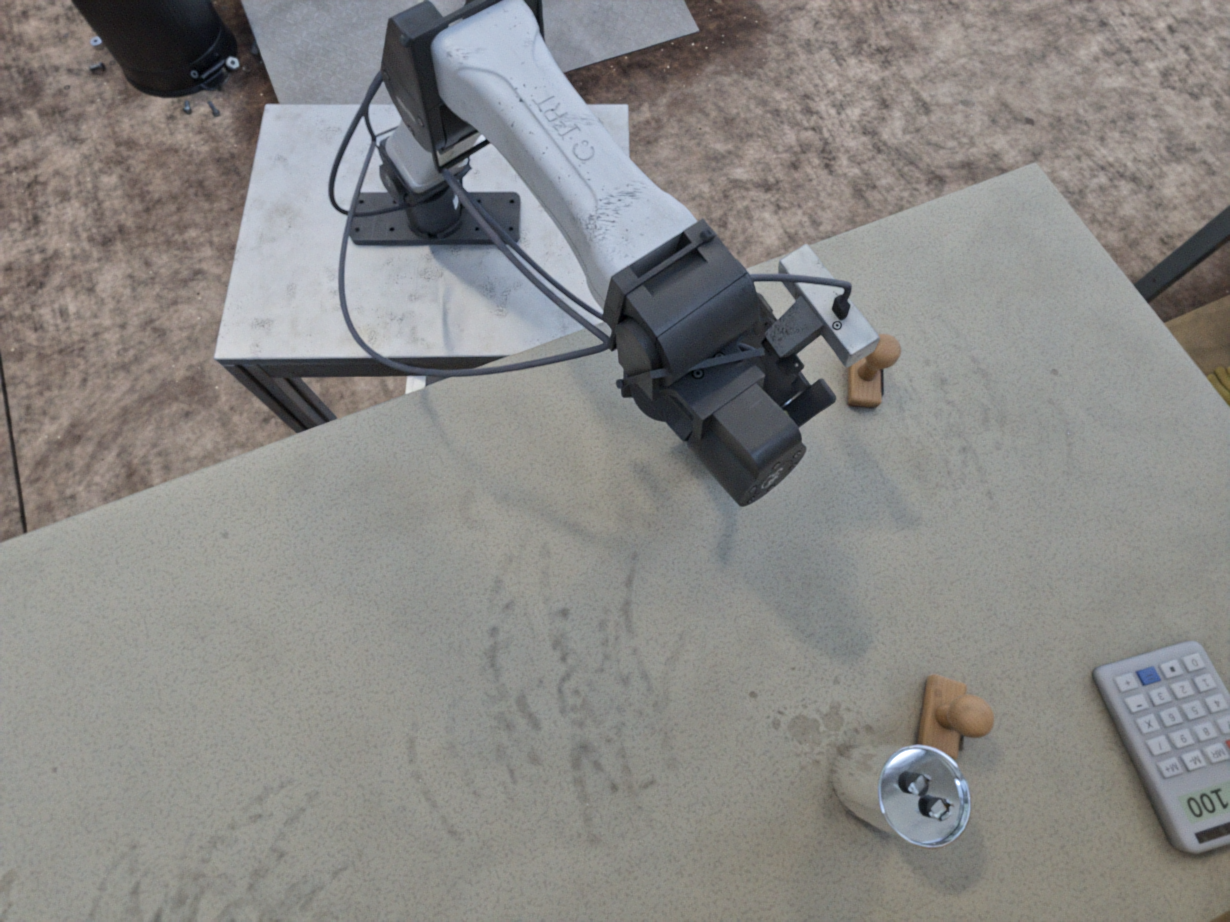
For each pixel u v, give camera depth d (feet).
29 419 5.385
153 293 5.795
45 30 6.782
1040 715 1.999
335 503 2.170
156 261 5.902
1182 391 2.370
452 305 2.697
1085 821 1.906
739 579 2.115
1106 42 7.036
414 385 5.015
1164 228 6.250
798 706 1.993
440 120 1.576
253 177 2.888
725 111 6.613
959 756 1.956
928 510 2.204
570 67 6.741
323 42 6.600
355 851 1.844
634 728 1.963
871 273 2.508
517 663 2.017
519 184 2.905
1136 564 2.158
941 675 2.031
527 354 2.365
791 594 2.103
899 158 6.462
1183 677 2.000
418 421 2.271
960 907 1.829
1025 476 2.251
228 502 2.164
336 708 1.965
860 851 1.869
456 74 1.380
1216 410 2.348
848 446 2.274
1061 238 2.579
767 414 1.412
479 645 2.032
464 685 1.993
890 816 1.579
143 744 1.922
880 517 2.193
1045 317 2.459
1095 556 2.164
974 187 2.652
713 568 2.125
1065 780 1.941
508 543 2.138
